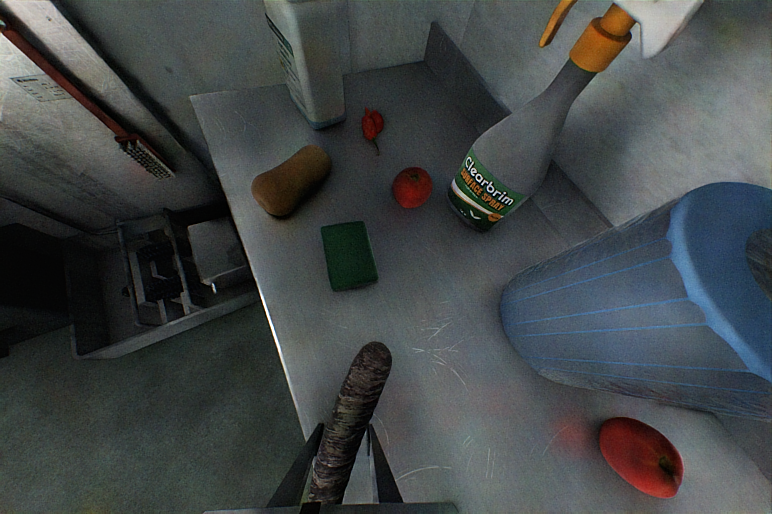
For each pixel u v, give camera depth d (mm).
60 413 881
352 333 288
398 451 250
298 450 919
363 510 99
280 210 304
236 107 399
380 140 417
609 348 192
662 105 257
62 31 541
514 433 271
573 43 301
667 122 258
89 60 592
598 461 273
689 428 300
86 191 832
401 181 321
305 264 313
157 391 935
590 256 211
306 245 324
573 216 361
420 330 300
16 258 852
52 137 680
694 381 156
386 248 338
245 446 905
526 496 252
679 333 150
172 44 660
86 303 909
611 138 302
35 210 797
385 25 621
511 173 267
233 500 849
